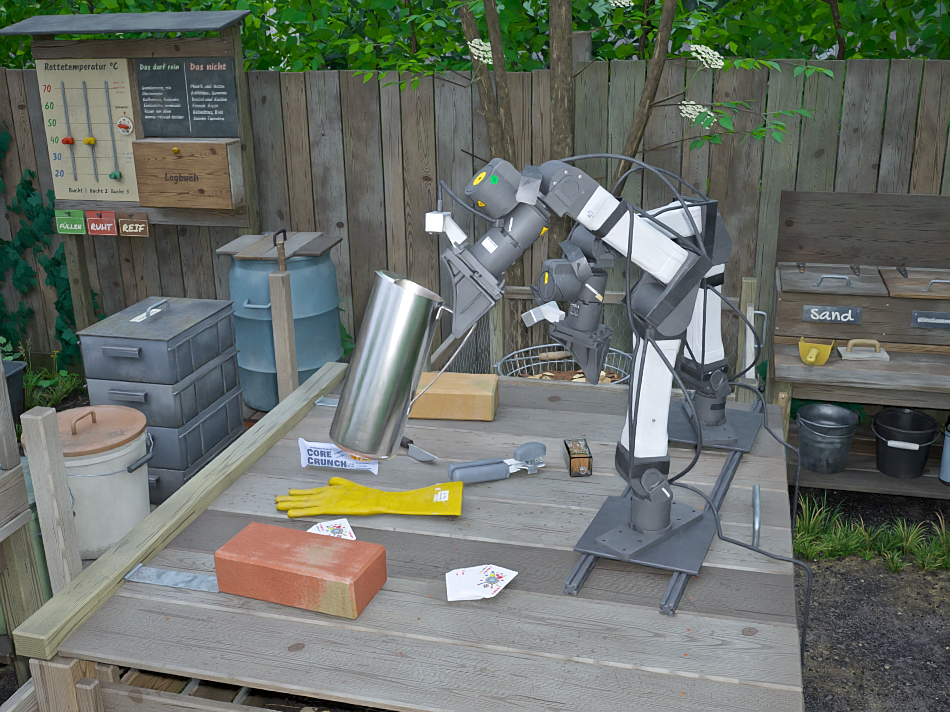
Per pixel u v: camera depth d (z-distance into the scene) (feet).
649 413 5.020
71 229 15.040
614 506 5.609
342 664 4.443
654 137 13.274
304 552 4.914
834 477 11.763
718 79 12.841
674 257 4.754
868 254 12.749
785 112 10.464
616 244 4.691
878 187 12.761
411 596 4.945
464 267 4.553
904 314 11.640
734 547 5.331
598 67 13.163
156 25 13.295
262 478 6.224
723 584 4.994
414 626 4.705
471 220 14.293
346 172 14.521
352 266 14.978
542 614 4.778
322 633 4.667
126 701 4.635
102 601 4.952
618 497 5.711
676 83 12.983
